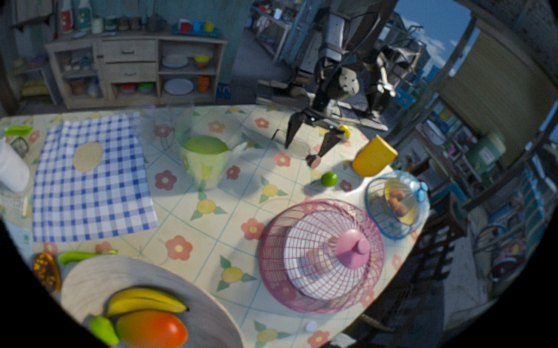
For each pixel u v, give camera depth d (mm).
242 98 1989
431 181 1955
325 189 464
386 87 522
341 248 228
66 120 256
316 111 400
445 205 733
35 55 471
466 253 816
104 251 135
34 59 435
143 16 1078
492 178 1951
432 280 420
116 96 1169
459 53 1046
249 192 386
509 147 565
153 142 384
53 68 570
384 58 536
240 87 2162
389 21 4548
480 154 732
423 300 315
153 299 97
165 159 364
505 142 615
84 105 965
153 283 129
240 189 385
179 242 233
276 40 3964
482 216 1515
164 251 205
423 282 467
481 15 678
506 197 1340
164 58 1336
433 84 1366
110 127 345
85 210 168
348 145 677
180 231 252
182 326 77
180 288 138
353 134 759
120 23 848
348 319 153
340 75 366
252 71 2647
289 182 447
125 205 233
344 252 222
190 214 290
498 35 567
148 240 207
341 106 899
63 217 117
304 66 633
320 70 445
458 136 2872
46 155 165
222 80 2028
